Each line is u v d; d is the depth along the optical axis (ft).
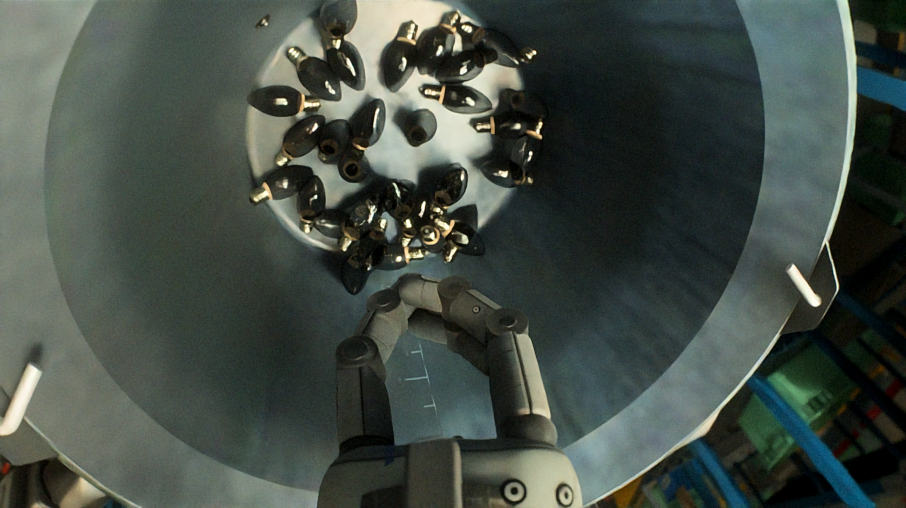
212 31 0.469
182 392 0.523
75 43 0.227
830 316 4.672
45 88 0.224
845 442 8.943
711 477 3.402
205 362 0.598
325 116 0.923
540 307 0.933
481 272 1.088
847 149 0.345
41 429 0.279
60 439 0.301
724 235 0.586
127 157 0.421
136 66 0.347
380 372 0.587
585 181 0.901
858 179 4.107
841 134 0.342
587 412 0.739
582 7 0.582
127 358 0.435
